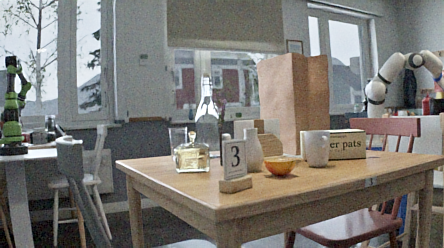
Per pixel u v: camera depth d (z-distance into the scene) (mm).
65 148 723
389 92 5257
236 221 635
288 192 668
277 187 719
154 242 2442
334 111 4855
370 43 5212
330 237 1159
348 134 1030
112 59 3409
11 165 1744
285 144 1276
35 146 2117
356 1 4746
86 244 2382
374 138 2153
